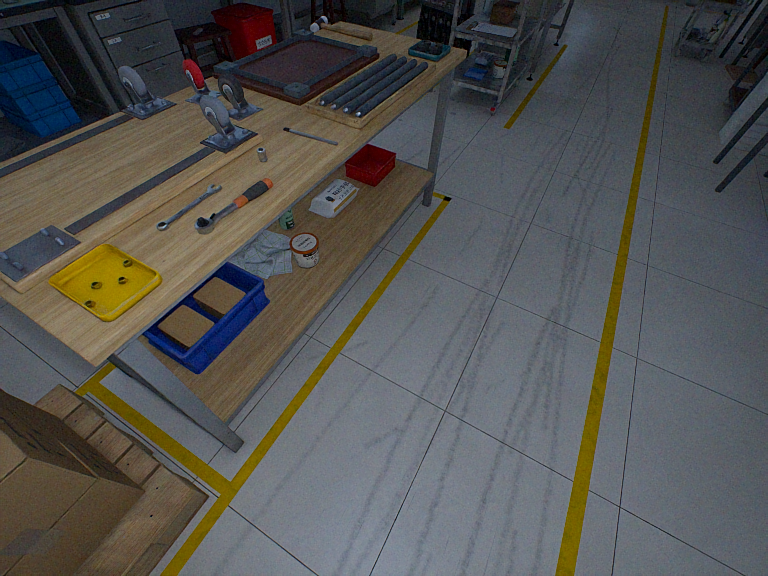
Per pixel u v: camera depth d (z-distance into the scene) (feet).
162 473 3.185
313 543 3.287
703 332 4.955
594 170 7.454
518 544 3.342
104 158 2.648
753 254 6.008
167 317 3.633
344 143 3.036
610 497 3.620
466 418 4.072
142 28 6.194
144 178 2.512
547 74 10.684
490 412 4.126
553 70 10.913
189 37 7.440
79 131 2.873
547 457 3.840
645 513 3.541
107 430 3.396
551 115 8.983
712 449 3.957
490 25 8.314
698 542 3.405
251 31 8.388
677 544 3.389
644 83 10.547
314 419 3.998
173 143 2.814
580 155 7.813
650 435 4.029
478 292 5.252
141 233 2.257
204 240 2.239
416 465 3.739
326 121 3.267
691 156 7.975
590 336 4.841
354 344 4.622
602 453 3.887
